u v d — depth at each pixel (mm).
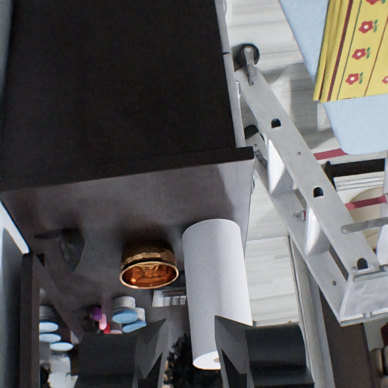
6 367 944
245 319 1051
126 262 1148
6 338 962
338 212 1662
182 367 1612
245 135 2277
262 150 2241
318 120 2323
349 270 1593
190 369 1605
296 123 2324
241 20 1822
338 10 578
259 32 1876
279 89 2133
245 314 1057
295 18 587
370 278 1586
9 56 1135
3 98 1074
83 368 178
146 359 198
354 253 1604
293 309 4271
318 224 1840
